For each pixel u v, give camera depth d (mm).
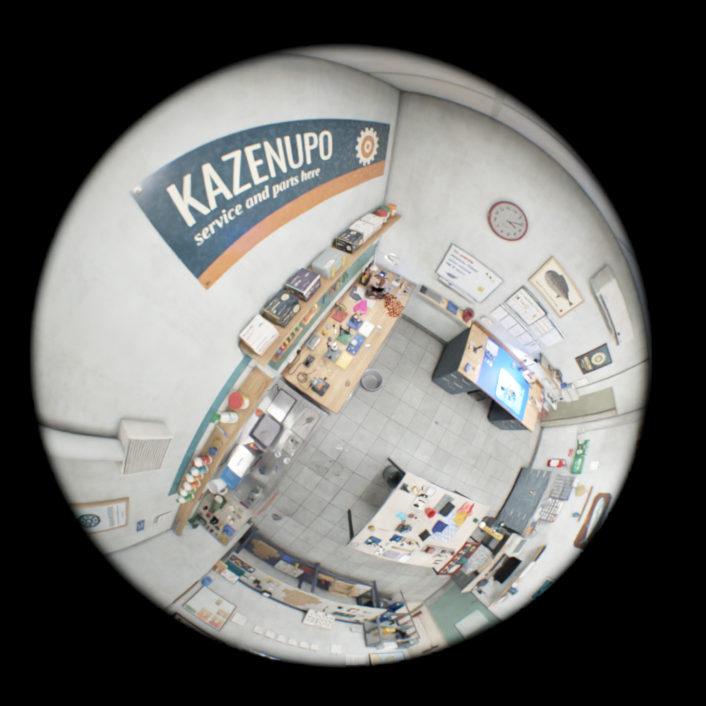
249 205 457
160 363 472
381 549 1078
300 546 1626
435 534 1097
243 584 689
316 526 1778
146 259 254
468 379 1674
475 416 2257
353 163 655
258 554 1384
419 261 1711
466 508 1151
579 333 660
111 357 242
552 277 682
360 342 1780
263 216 547
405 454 2135
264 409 1517
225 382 950
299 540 1671
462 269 1417
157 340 425
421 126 432
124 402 322
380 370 2513
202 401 814
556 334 955
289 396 1515
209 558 654
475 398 2349
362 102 245
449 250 1342
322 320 1807
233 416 1001
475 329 1848
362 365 1711
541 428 2015
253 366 1159
